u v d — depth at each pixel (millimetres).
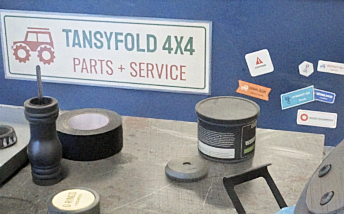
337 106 2342
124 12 2425
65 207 958
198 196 1045
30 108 1032
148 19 2407
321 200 286
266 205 1016
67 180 1099
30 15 2523
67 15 2484
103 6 2438
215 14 2340
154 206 1017
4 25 2567
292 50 2314
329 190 290
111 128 1172
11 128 1240
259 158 1170
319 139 1244
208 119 1129
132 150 1206
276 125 2426
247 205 1017
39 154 1055
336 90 2323
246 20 2319
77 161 1165
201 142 1168
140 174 1117
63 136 1161
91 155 1162
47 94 2630
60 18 2495
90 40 2495
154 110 2533
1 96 2688
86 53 2518
